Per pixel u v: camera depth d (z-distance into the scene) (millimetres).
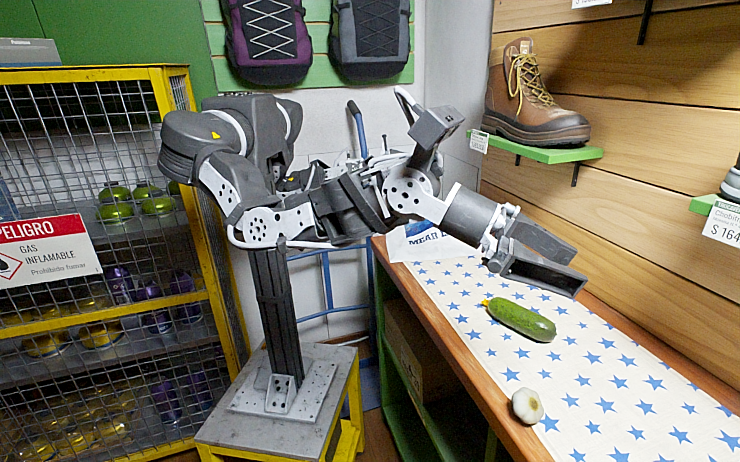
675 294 655
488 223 385
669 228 647
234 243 471
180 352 1592
